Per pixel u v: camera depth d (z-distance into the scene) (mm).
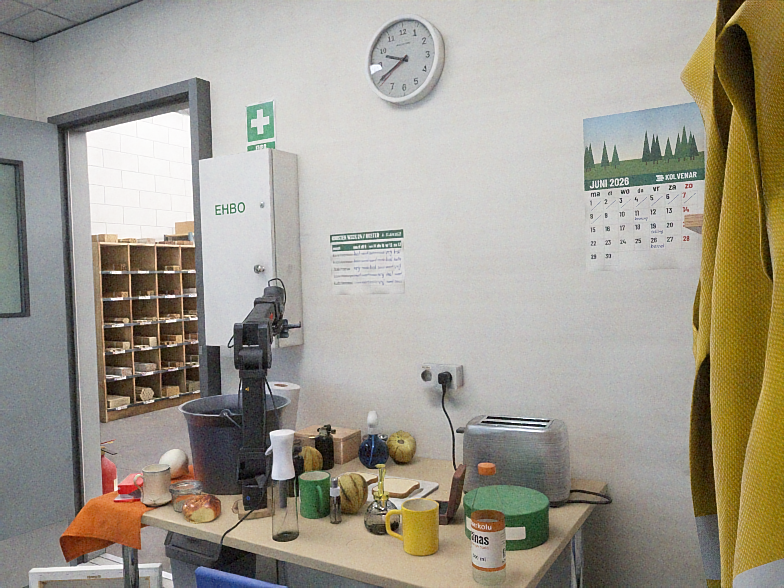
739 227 458
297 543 1389
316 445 1924
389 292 2082
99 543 1720
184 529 1515
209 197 2280
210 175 2272
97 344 6076
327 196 2196
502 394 1894
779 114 405
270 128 2312
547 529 1368
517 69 1828
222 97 2433
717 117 491
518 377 1866
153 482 1630
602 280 1730
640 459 1699
